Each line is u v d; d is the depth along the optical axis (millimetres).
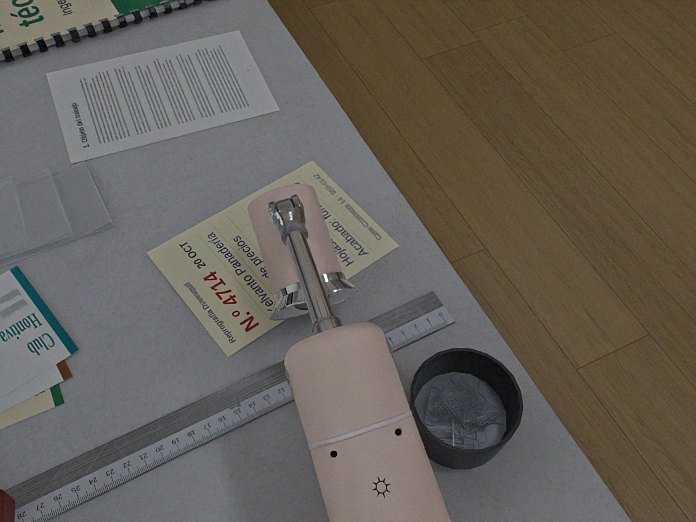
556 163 1811
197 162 571
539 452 445
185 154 575
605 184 1776
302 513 419
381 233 536
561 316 1555
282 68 637
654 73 2017
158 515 416
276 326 489
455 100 1930
